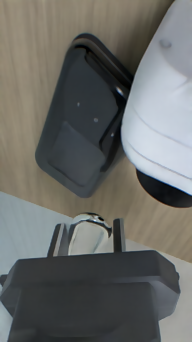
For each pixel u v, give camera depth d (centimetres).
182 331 76.0
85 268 14.3
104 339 11.2
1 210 32.9
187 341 75.3
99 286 13.7
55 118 17.1
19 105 18.8
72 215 29.2
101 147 17.9
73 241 20.5
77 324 12.4
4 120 20.5
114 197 24.0
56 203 28.2
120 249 16.5
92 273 14.0
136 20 12.4
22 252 46.0
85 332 11.8
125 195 23.2
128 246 82.9
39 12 13.4
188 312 78.0
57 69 15.7
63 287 14.0
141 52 13.4
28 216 42.3
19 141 22.0
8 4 13.6
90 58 13.4
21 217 39.7
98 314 12.6
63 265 14.7
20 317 13.2
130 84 14.3
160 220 24.6
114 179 22.0
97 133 17.0
